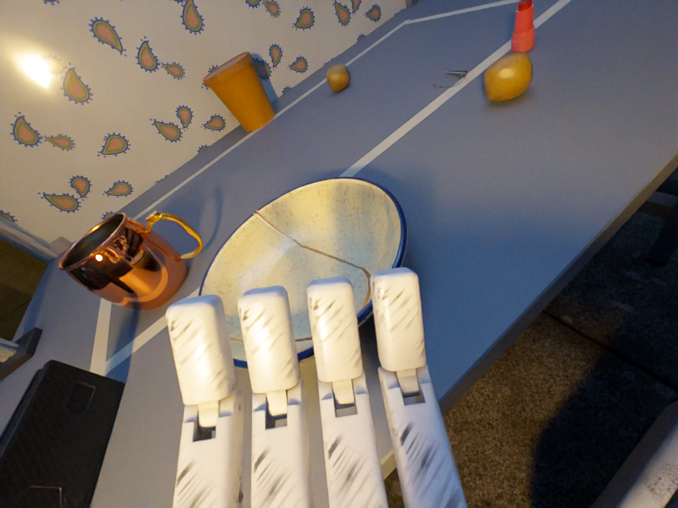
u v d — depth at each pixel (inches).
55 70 21.69
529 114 11.99
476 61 17.25
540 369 29.97
